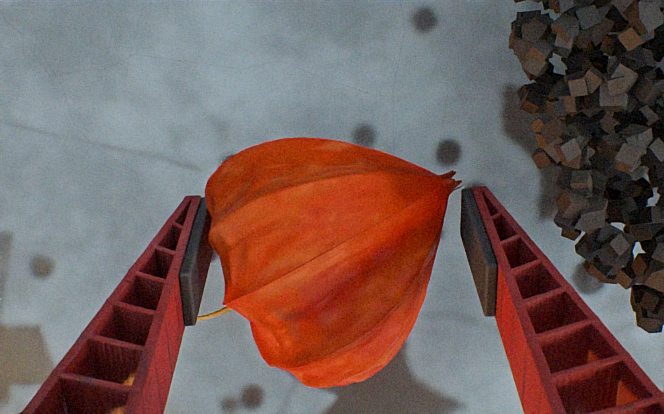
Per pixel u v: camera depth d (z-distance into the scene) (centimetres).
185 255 16.2
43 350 23.2
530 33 15.1
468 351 23.7
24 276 23.0
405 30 22.7
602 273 16.4
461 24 22.7
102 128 22.6
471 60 22.8
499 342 23.7
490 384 23.8
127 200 22.9
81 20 22.3
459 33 22.7
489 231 16.6
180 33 22.4
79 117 22.6
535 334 13.5
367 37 22.6
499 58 22.8
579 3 15.5
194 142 22.8
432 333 23.6
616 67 15.7
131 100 22.6
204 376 23.5
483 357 23.7
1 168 22.6
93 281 23.0
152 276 15.4
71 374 12.9
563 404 12.7
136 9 22.3
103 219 22.9
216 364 23.4
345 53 22.7
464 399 23.8
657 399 12.0
